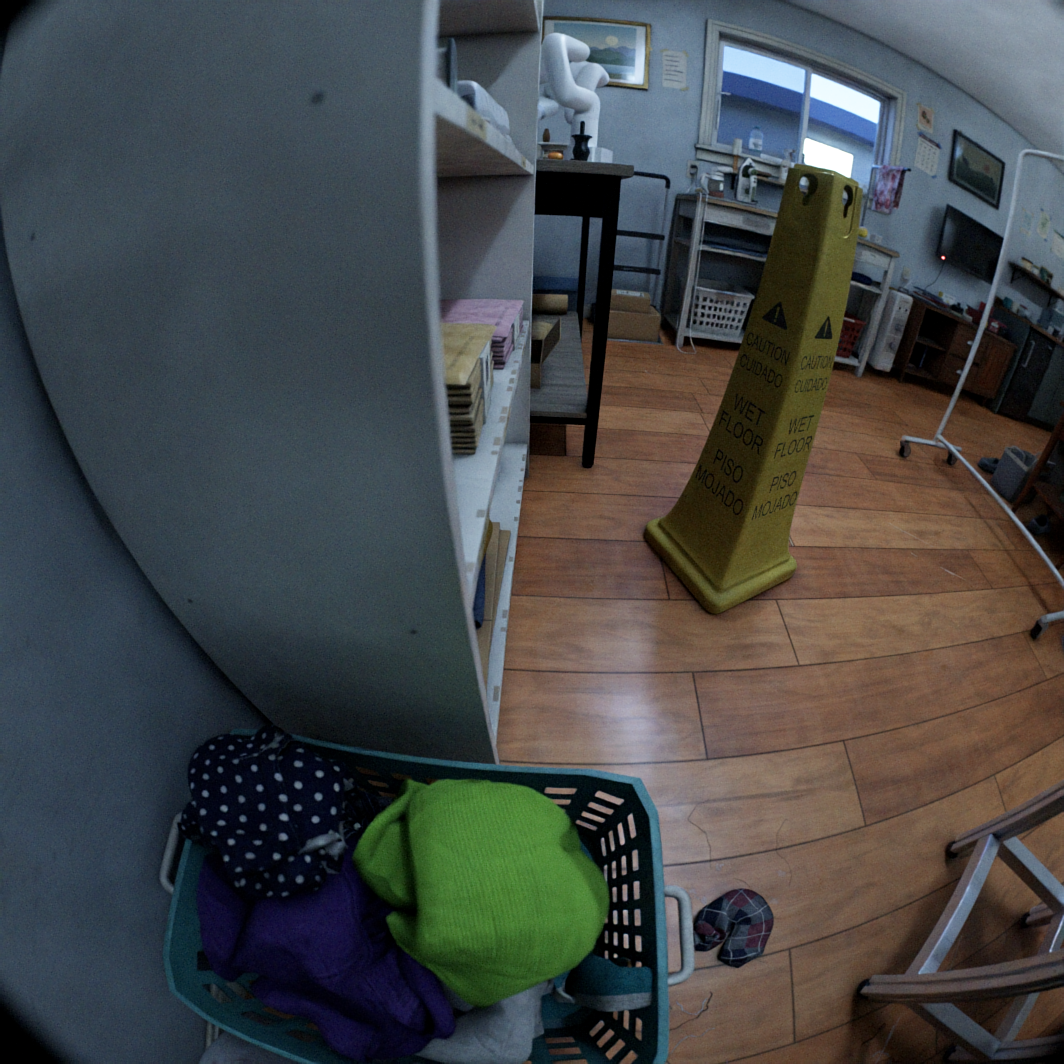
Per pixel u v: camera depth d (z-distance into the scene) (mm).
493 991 210
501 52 590
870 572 1079
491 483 516
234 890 252
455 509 294
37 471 219
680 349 2336
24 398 192
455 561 309
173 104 101
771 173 1973
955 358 2213
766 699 803
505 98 668
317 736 590
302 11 86
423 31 105
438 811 296
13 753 150
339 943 255
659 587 1032
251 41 90
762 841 583
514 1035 235
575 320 2000
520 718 775
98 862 201
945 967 289
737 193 1882
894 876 478
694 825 618
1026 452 1439
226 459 252
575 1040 306
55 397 205
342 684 451
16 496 195
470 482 515
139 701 341
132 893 226
